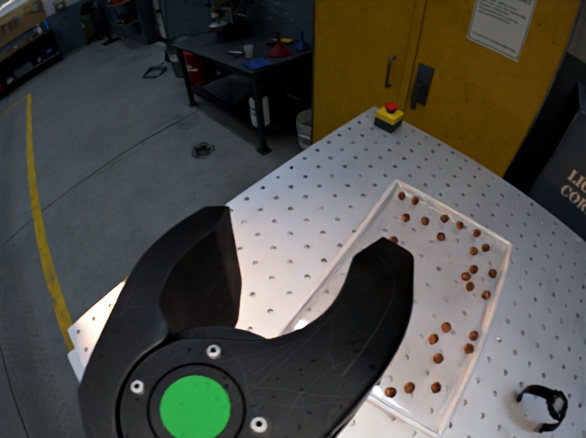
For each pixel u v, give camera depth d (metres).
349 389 0.065
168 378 0.065
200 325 0.123
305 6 1.728
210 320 0.133
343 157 0.804
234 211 0.693
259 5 2.004
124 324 0.076
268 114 2.014
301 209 0.694
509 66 0.734
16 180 2.148
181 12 2.851
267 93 2.306
